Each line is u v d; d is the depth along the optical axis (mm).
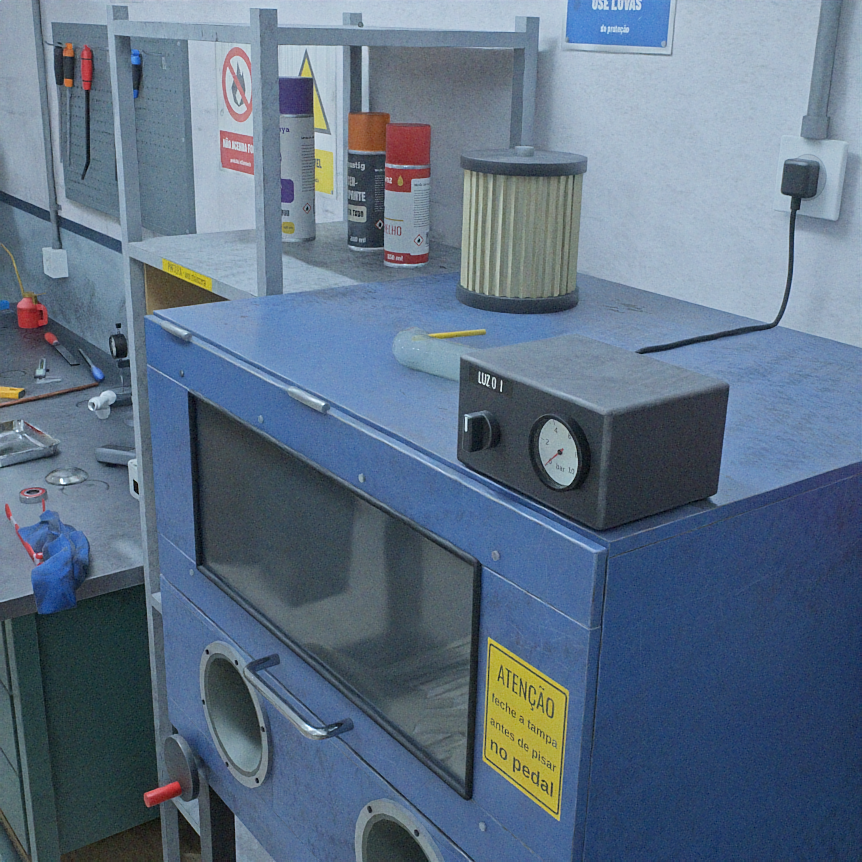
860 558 961
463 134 1764
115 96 1693
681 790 899
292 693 1173
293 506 1498
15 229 3674
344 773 1110
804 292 1318
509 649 853
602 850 858
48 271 3345
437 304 1380
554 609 801
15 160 3548
